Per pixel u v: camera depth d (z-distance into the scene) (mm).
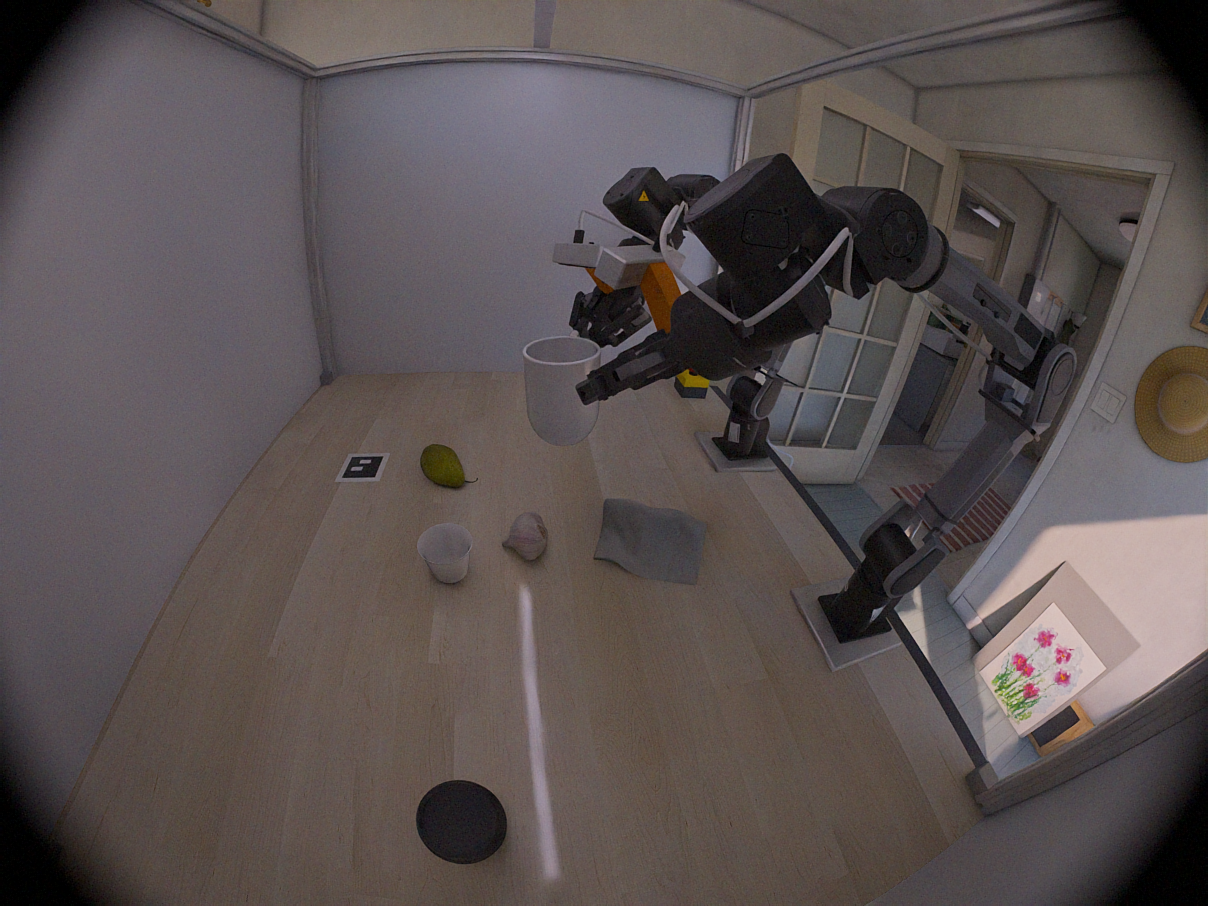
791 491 735
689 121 763
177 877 115
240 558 448
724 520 651
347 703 331
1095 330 2184
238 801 201
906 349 1772
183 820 158
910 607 1475
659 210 443
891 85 1257
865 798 275
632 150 794
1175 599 441
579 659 427
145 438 337
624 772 320
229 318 516
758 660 436
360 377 973
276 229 611
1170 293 451
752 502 697
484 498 640
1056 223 1675
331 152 659
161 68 193
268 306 639
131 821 129
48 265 150
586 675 410
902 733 333
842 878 206
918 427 3073
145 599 307
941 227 1395
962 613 1388
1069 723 683
